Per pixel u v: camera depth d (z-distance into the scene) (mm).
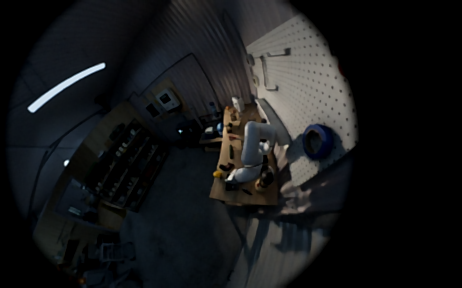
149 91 1827
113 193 1557
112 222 1885
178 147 2786
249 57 341
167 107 1825
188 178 1936
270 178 269
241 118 1011
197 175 1861
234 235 624
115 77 1611
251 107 1006
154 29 594
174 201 1667
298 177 129
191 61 1004
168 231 1150
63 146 1788
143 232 1284
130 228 1476
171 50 908
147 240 1083
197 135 2057
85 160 1320
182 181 1965
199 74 1159
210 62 903
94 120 3075
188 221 1180
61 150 1730
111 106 3079
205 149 2171
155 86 1640
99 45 444
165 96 1601
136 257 738
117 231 1447
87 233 719
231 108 1298
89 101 1580
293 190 156
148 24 508
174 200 1687
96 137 1614
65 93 615
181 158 2545
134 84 1764
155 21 468
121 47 769
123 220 1796
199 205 1336
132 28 488
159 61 1135
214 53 752
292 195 153
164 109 2035
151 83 1566
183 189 1790
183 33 610
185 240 892
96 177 1430
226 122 1149
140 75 1502
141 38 739
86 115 2044
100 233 1001
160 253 778
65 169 838
